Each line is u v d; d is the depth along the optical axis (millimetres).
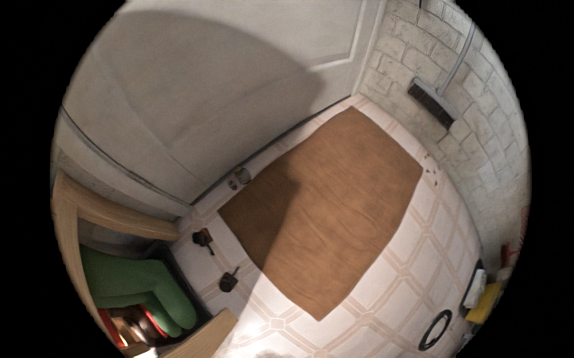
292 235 444
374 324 297
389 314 306
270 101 407
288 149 578
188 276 371
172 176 329
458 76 212
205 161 396
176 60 150
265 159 559
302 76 404
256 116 417
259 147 548
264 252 417
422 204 481
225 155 445
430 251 393
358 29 333
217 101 294
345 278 380
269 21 194
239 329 303
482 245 314
